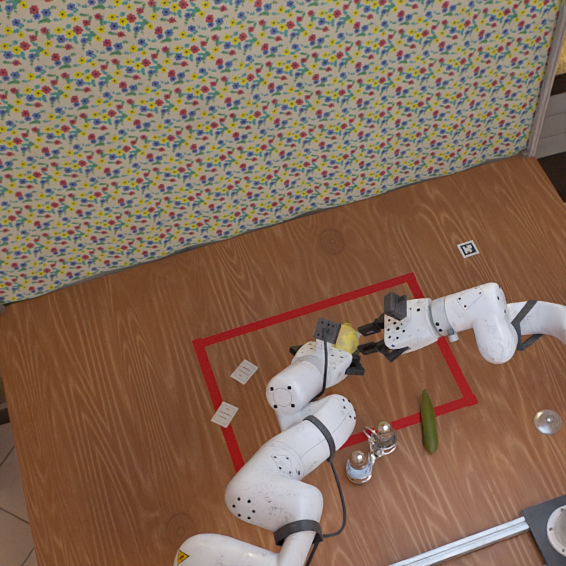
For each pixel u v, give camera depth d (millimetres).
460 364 1888
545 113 2185
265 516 1072
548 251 2029
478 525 1714
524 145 2161
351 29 1606
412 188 2125
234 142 1772
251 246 2047
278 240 2054
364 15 1586
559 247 2035
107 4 1368
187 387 1869
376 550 1692
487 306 1382
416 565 1647
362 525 1717
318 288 1987
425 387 1862
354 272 2007
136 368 1893
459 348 1907
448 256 2026
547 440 1799
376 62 1710
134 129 1647
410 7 1607
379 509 1732
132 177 1760
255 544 1701
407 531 1710
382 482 1760
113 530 1718
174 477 1771
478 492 1747
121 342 1926
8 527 2611
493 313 1387
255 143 1796
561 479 1758
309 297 1976
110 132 1627
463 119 1967
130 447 1804
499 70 1867
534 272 2001
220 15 1467
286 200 2016
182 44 1500
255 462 1122
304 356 1399
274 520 1071
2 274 1874
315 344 1489
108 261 1987
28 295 1974
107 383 1877
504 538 1688
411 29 1660
